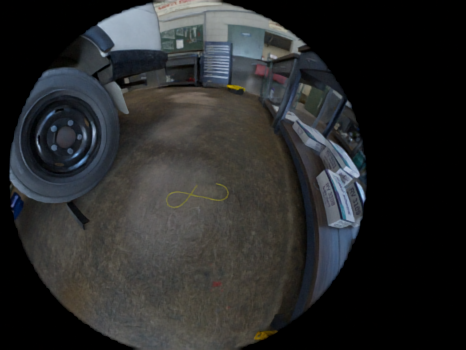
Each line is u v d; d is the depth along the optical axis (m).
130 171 0.661
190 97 1.715
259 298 0.229
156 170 0.653
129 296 0.259
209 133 0.883
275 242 0.363
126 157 0.751
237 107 1.351
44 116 0.200
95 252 0.359
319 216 0.255
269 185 0.546
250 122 1.035
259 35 0.977
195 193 0.546
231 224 0.441
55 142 0.303
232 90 2.037
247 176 0.594
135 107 1.595
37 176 0.222
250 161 0.667
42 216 0.427
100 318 0.151
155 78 3.025
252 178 0.583
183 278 0.320
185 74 2.657
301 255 0.291
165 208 0.504
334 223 0.192
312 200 0.314
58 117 0.272
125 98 2.461
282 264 0.295
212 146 0.771
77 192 0.457
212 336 0.147
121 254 0.370
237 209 0.481
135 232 0.434
